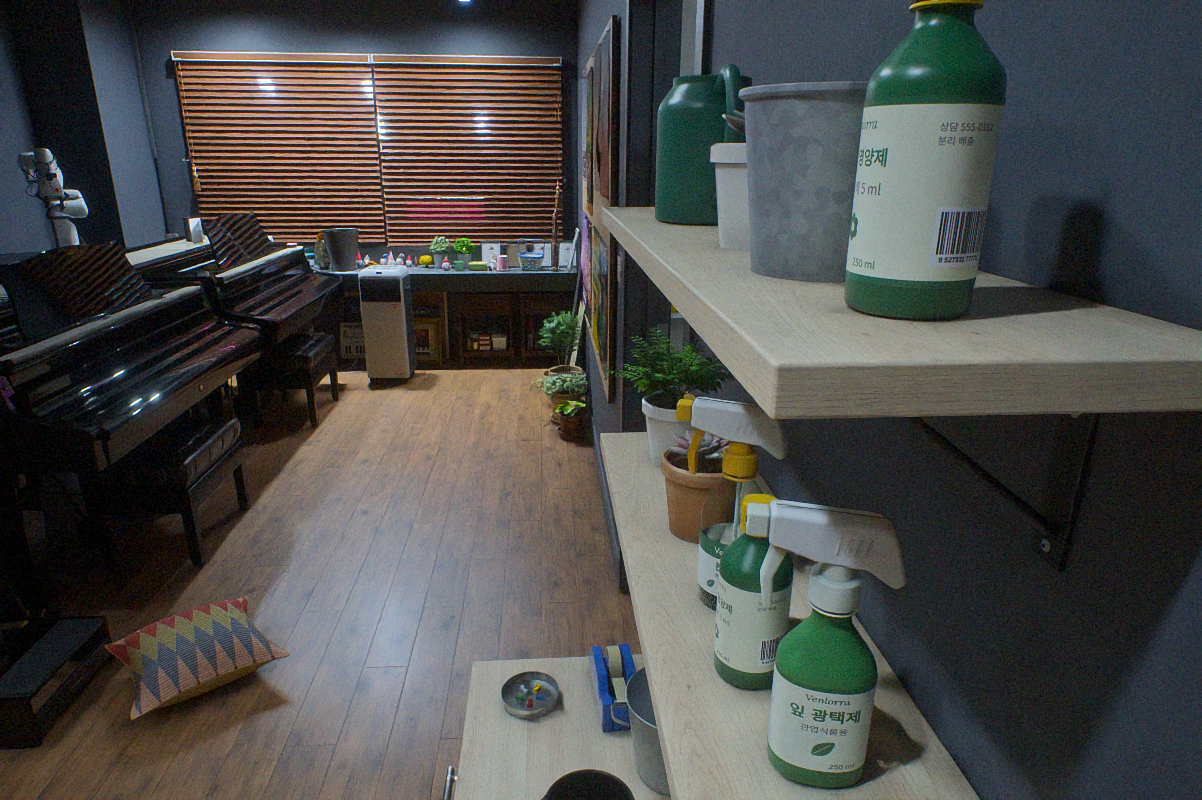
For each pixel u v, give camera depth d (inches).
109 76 196.55
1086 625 15.45
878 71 12.63
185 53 207.61
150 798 76.53
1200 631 12.74
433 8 211.18
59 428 90.87
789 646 19.15
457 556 122.61
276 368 174.29
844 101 15.40
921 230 12.51
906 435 23.02
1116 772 14.70
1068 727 16.04
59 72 188.35
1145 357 10.87
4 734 81.97
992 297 15.30
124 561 120.51
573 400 179.94
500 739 42.26
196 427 127.60
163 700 85.08
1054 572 16.39
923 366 10.60
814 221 16.51
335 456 162.39
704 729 21.55
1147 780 13.94
